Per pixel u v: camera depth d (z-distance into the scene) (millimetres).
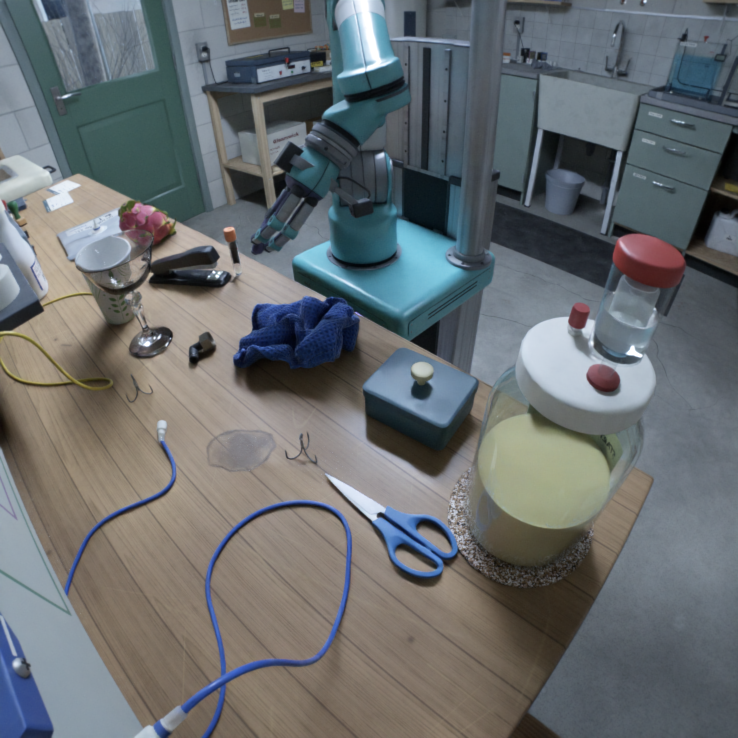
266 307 586
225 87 2342
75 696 150
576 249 2476
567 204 2758
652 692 904
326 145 466
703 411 1564
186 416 486
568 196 2710
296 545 376
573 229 2669
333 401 497
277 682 292
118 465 438
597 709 893
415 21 2815
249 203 3069
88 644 205
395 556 360
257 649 310
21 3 1622
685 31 1893
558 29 2502
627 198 2367
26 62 1733
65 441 460
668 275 171
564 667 977
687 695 888
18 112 1817
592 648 1004
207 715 272
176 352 566
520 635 310
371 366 535
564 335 268
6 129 1813
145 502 404
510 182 2868
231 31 2417
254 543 377
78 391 519
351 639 316
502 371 1770
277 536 382
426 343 1173
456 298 834
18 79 1750
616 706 892
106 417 487
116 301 579
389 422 461
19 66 1728
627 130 2143
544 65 2423
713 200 2438
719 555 1142
